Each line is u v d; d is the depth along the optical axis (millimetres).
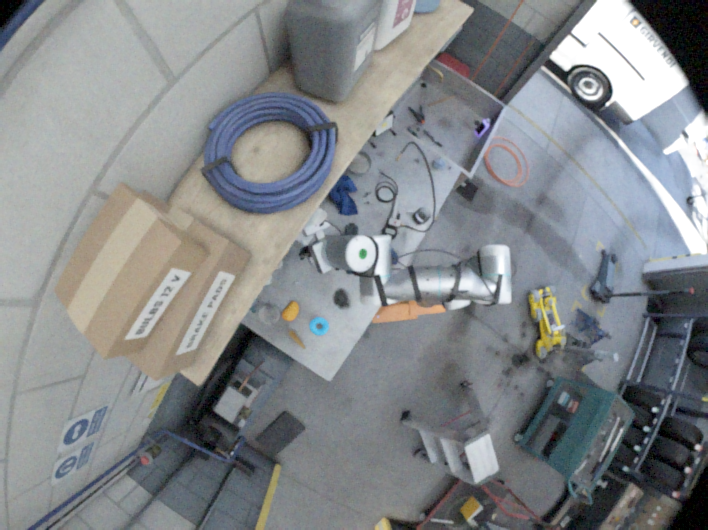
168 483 1301
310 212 533
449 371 2333
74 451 608
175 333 392
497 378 2328
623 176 2452
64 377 477
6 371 301
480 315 2358
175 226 358
